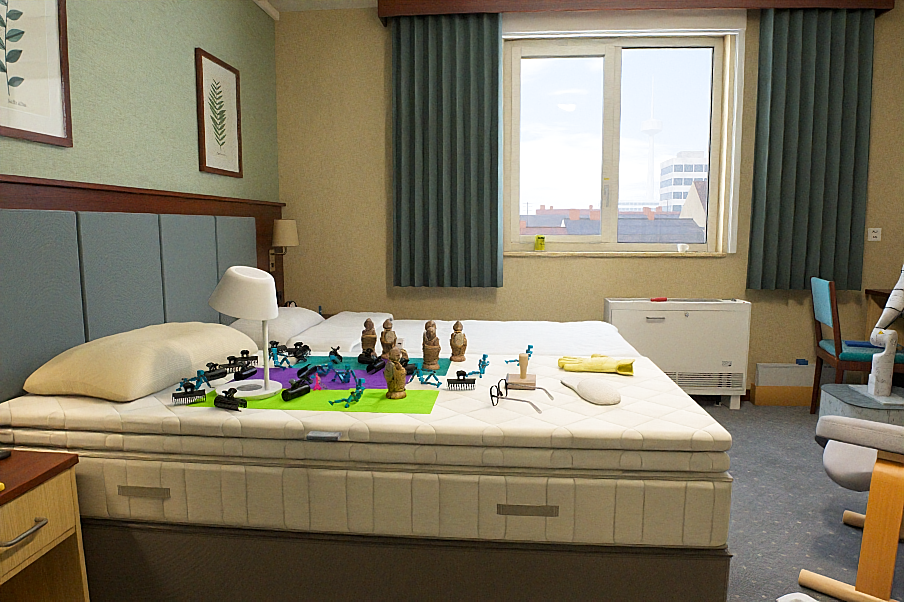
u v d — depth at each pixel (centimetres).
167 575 158.3
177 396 163.1
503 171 389.6
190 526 157.9
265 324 171.1
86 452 157.9
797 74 350.8
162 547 157.4
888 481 172.0
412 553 150.8
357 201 400.9
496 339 299.1
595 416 154.7
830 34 345.2
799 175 362.3
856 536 216.8
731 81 369.4
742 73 363.6
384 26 382.9
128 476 155.9
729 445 141.1
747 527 226.0
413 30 368.9
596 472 145.7
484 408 162.1
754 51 365.8
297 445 151.4
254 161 364.3
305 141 399.1
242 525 155.0
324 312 412.7
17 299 178.3
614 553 145.7
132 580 159.6
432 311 405.6
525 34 373.7
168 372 179.6
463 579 150.4
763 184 361.3
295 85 395.0
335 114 395.0
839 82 349.7
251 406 163.6
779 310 384.3
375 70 389.0
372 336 225.2
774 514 235.9
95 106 219.3
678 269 387.1
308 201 404.0
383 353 224.1
